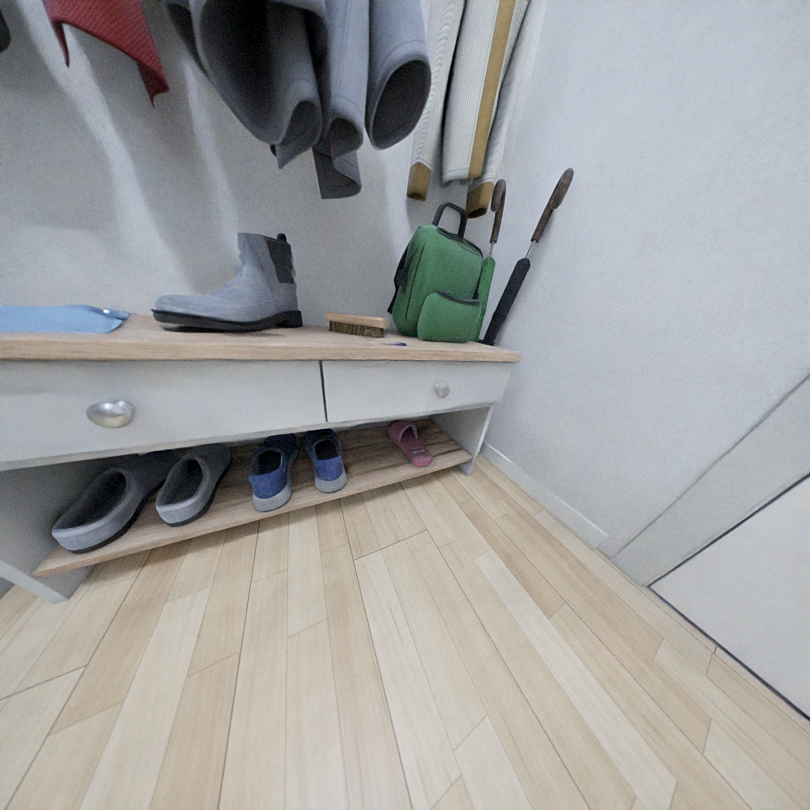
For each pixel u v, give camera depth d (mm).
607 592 454
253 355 274
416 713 284
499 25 355
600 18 406
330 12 205
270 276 387
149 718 253
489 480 755
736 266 319
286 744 251
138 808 205
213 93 347
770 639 331
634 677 337
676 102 344
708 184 329
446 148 463
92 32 218
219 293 337
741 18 282
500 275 712
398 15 234
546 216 530
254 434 353
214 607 359
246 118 231
